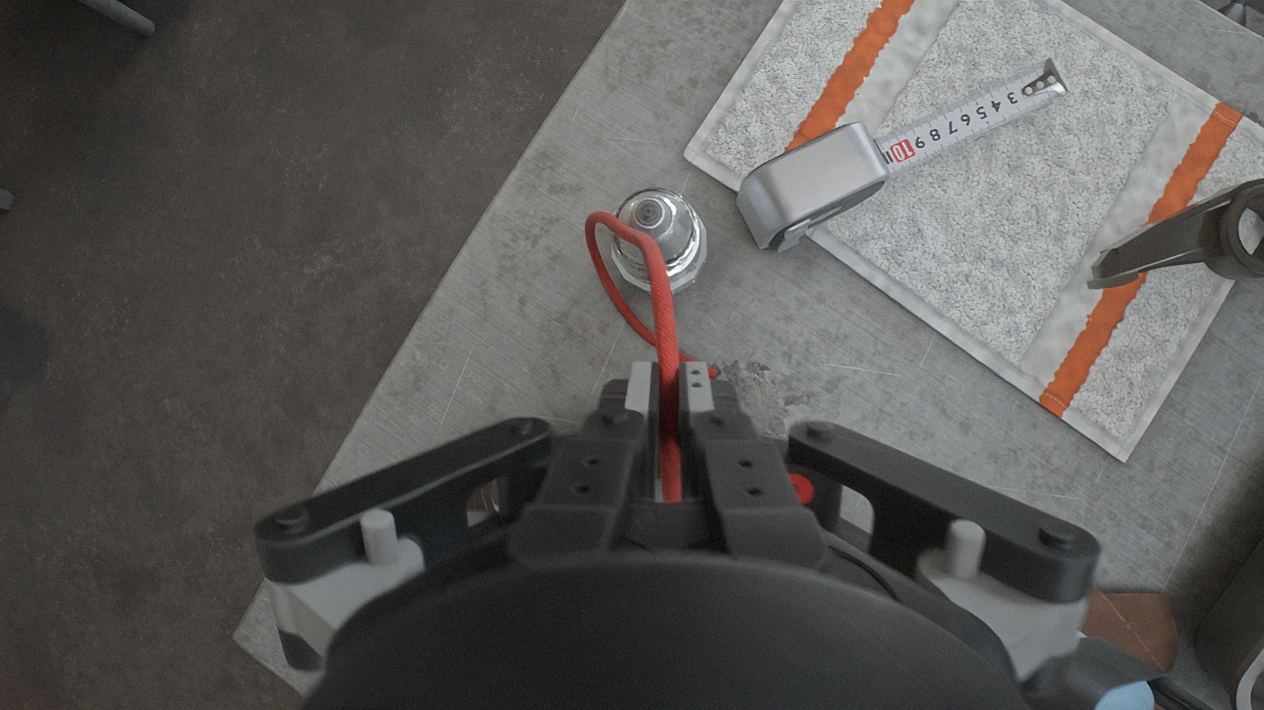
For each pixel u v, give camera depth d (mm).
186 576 1405
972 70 357
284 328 1370
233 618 1392
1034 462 359
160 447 1409
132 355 1416
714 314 379
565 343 389
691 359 376
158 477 1411
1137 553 352
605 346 386
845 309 371
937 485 108
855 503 371
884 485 111
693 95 380
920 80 361
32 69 1448
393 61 1339
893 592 83
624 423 137
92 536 1435
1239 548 345
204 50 1391
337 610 92
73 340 1436
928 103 360
